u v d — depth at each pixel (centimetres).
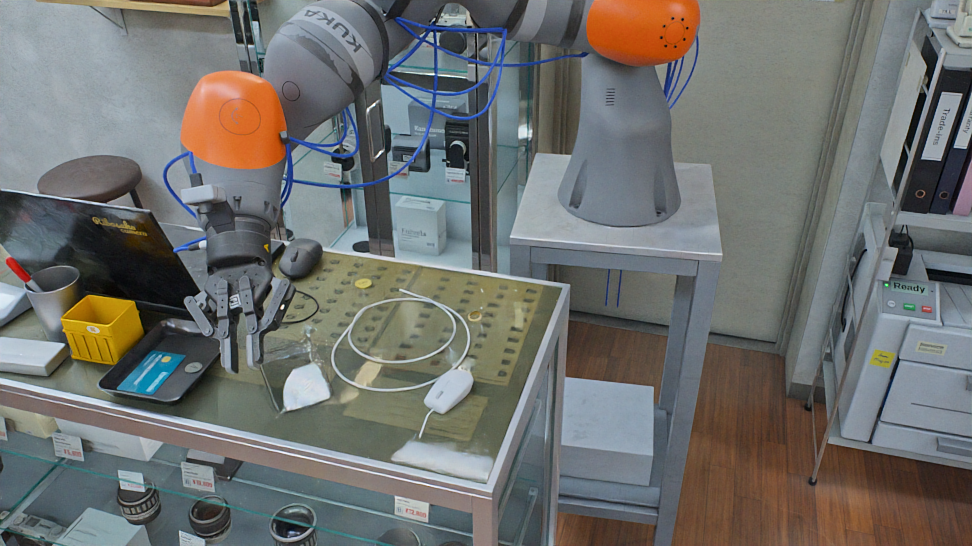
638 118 141.7
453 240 242.6
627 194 146.4
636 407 191.0
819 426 230.7
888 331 181.3
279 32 106.9
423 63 215.8
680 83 226.8
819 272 217.1
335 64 105.7
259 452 99.7
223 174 94.4
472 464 95.2
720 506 206.2
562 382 135.6
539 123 218.4
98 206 103.5
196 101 97.0
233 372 91.4
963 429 187.3
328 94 107.6
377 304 122.8
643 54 130.5
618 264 144.9
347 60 106.5
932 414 187.6
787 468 217.1
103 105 257.1
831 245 212.0
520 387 106.9
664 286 263.4
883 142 185.9
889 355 184.4
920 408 187.6
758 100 223.1
